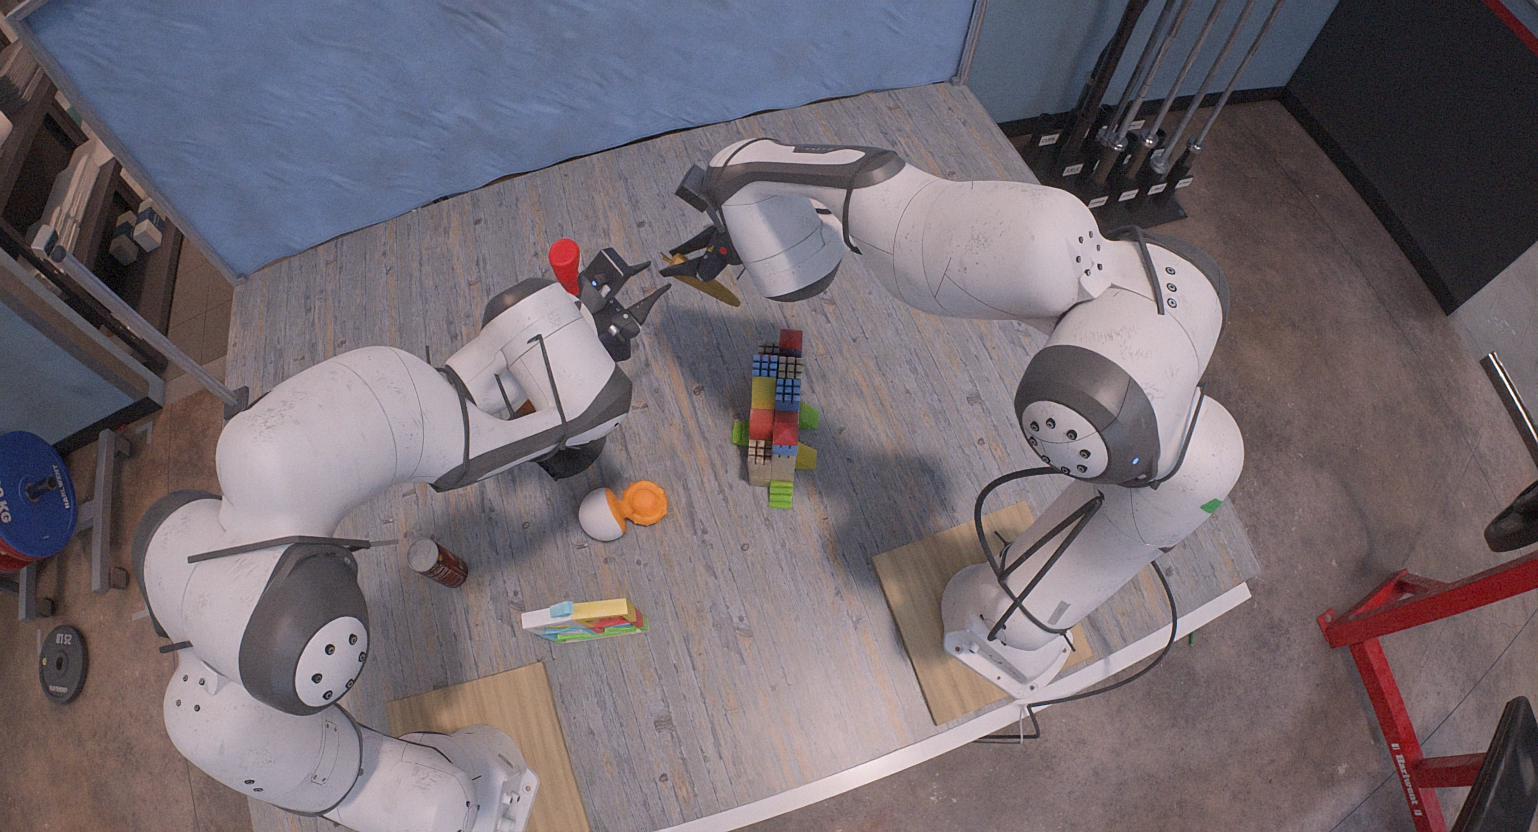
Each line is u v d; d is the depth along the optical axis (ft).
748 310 4.128
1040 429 1.438
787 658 3.300
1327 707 5.647
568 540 3.530
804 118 4.856
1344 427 7.028
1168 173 7.898
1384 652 5.850
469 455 1.732
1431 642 5.855
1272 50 8.492
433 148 4.133
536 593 3.408
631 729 3.141
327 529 1.380
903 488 3.674
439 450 1.653
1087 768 5.546
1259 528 6.496
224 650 1.133
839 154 1.879
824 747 3.121
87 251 5.812
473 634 3.307
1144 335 1.353
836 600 3.423
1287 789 5.325
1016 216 1.447
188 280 7.783
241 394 3.823
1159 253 1.479
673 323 4.085
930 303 1.743
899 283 1.780
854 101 4.953
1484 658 5.710
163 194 3.343
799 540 3.551
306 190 3.956
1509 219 6.307
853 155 1.844
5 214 5.297
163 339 3.093
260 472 1.219
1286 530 6.482
